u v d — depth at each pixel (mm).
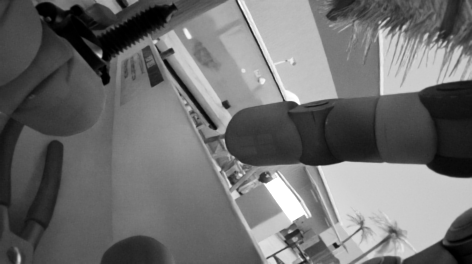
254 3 16043
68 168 222
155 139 302
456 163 53
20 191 154
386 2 1700
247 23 3175
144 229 206
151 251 80
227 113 3922
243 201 1582
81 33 287
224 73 3520
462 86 52
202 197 208
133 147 309
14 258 106
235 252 161
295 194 1454
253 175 9484
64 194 195
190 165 243
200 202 205
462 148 51
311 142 81
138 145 308
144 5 932
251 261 153
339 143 73
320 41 19220
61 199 188
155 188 238
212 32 3145
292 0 16720
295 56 19232
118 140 339
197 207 202
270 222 1449
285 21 17411
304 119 80
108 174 284
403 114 60
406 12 1552
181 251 177
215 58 3359
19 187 155
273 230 1512
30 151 187
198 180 224
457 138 52
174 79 3807
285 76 19908
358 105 71
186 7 967
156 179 248
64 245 160
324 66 20637
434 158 58
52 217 167
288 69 19656
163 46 3293
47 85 52
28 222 135
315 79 21055
